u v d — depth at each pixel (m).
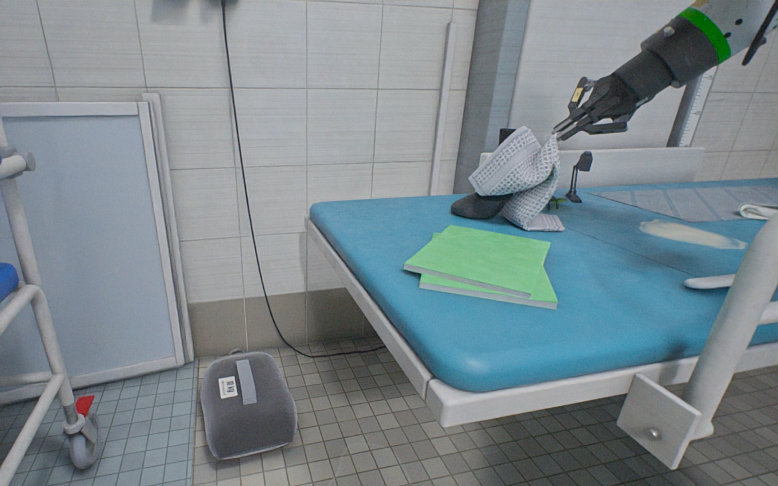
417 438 1.003
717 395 0.408
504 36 1.007
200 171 1.087
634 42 1.111
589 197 1.051
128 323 1.139
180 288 1.167
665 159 1.226
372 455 0.957
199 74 0.999
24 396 1.097
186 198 1.105
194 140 1.054
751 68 1.372
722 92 1.383
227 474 0.907
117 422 1.044
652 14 1.092
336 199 1.206
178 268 1.143
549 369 0.418
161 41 0.955
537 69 1.076
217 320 1.267
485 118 1.097
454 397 0.407
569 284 0.568
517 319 0.479
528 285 0.523
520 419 1.063
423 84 1.136
